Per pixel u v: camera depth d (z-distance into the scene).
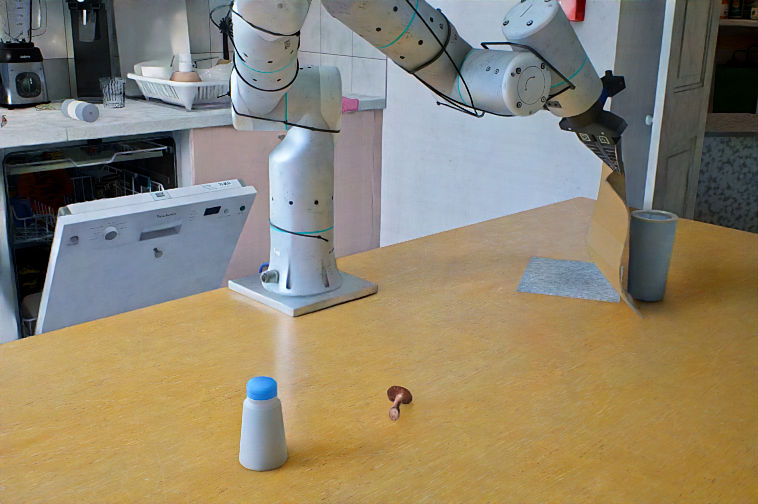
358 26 1.294
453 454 1.127
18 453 1.109
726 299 1.719
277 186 1.615
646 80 2.709
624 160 2.730
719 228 2.241
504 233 2.158
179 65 2.967
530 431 1.189
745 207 3.055
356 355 1.425
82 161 2.682
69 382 1.309
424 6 1.326
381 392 1.296
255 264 3.102
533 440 1.166
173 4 3.302
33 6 2.963
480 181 3.047
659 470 1.098
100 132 2.570
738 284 1.810
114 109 2.884
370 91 3.373
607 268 1.634
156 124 2.688
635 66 2.648
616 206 1.646
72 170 3.146
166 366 1.370
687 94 2.669
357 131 3.286
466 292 1.731
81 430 1.169
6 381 1.309
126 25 3.188
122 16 3.169
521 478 1.074
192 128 2.780
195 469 1.080
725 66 3.904
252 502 1.014
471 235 2.135
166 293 2.685
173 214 2.417
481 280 1.805
